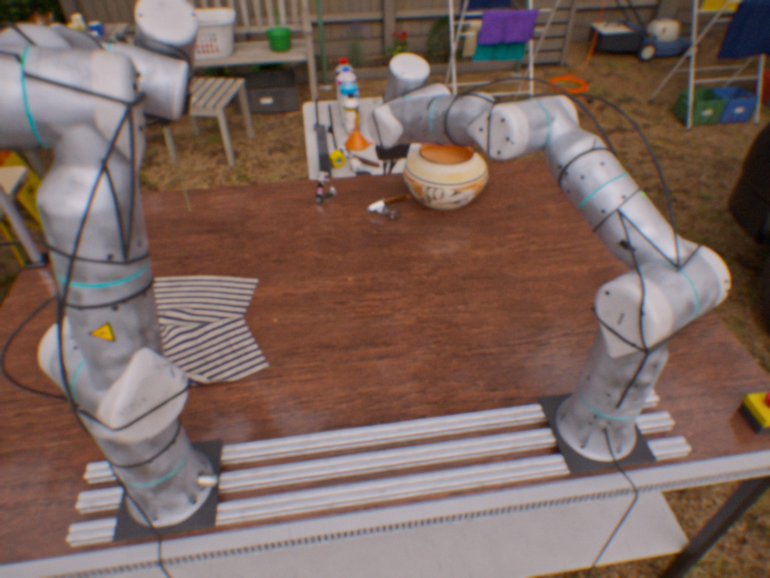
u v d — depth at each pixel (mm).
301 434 1166
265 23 5036
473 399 1231
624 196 915
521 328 1395
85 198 565
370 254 1626
